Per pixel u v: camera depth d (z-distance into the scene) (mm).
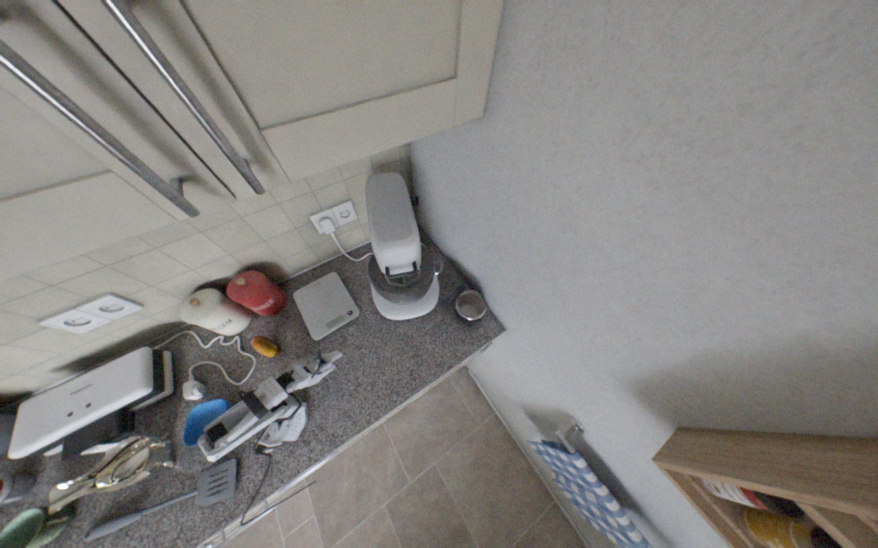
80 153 217
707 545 469
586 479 625
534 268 519
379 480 1272
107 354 704
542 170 386
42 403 579
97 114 202
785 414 268
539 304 565
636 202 295
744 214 224
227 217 607
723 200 231
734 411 312
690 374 338
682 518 493
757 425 297
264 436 561
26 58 168
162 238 563
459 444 1358
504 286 665
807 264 207
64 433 557
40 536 485
